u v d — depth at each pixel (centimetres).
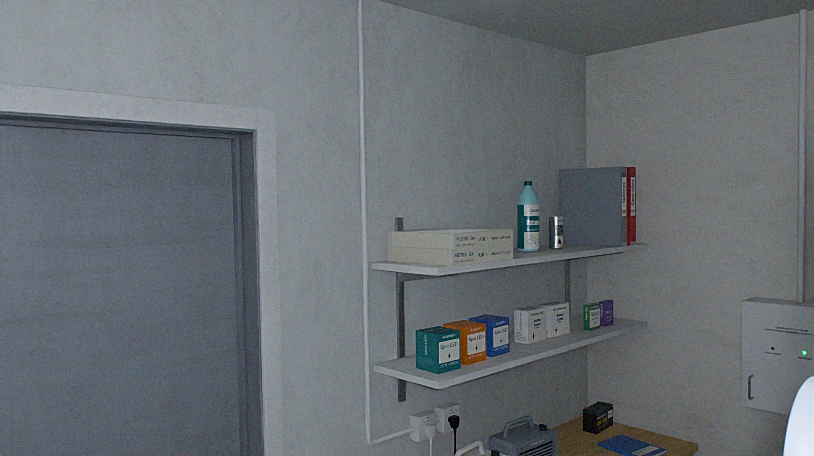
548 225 273.3
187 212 175.5
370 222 206.0
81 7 146.2
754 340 231.6
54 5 142.5
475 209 240.8
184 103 162.0
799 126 226.0
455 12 220.5
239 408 186.5
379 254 208.8
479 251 196.0
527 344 231.0
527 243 234.9
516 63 256.2
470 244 192.9
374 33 205.6
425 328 202.4
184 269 175.2
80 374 157.6
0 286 145.7
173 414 173.8
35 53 140.1
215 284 181.5
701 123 254.6
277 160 182.1
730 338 249.8
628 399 282.4
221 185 182.1
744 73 242.2
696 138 256.2
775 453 239.7
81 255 157.3
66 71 144.4
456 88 232.4
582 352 293.6
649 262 272.7
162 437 171.9
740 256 245.9
